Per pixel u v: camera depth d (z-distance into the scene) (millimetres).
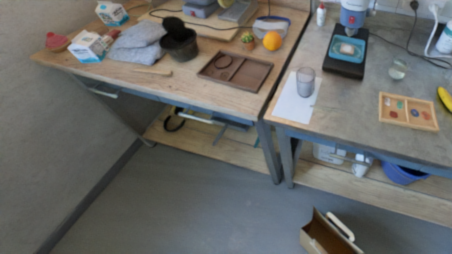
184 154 1330
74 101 977
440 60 931
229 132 1297
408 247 1088
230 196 1189
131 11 1029
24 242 899
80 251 992
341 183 1141
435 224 1165
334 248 1063
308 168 1183
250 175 1272
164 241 1038
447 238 1125
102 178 1156
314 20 1087
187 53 800
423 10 965
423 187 1156
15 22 765
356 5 691
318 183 1133
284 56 883
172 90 725
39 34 829
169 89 727
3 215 825
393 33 1056
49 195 951
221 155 1199
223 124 1302
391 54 941
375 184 1150
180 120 1330
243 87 732
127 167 1255
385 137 659
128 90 853
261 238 1071
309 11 1138
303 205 1184
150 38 800
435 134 678
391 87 805
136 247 1015
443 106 759
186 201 1158
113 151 1192
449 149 646
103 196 1147
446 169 622
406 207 1084
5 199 822
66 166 993
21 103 816
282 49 913
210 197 1179
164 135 1256
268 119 675
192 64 815
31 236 917
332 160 1181
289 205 1179
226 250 1031
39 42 833
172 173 1250
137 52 801
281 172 1296
